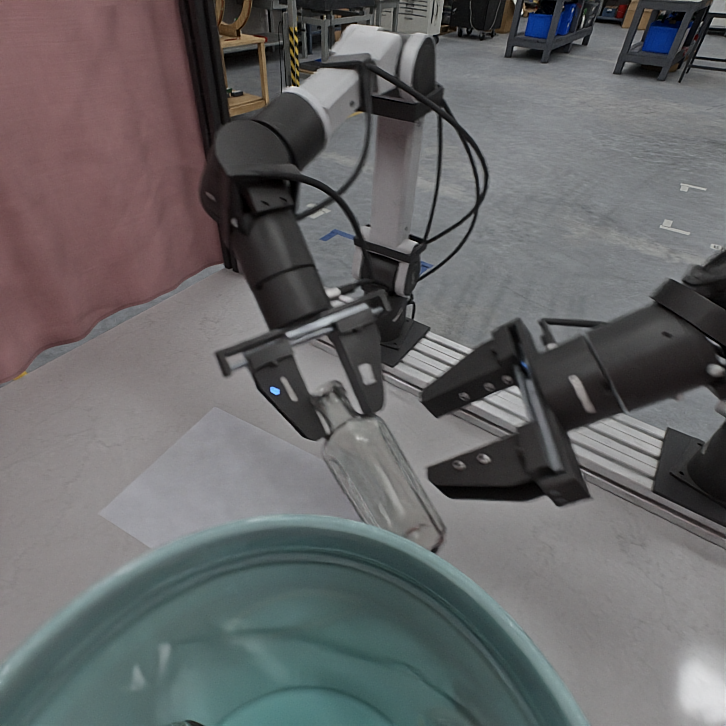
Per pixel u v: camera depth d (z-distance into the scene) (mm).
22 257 715
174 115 829
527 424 299
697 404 1969
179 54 788
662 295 281
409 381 758
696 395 2009
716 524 583
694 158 4328
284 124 388
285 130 387
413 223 3122
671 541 601
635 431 681
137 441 678
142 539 570
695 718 466
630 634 517
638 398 285
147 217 853
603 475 648
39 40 634
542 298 2516
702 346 264
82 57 674
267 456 668
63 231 760
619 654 502
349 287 405
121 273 869
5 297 726
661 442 668
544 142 4531
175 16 758
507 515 616
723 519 576
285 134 387
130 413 717
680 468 624
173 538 573
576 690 477
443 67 7000
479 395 375
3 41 609
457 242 2949
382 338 786
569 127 4937
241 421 713
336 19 5000
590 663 495
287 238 369
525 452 287
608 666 494
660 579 564
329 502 618
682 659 503
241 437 691
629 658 500
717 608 543
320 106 410
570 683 481
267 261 363
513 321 375
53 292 767
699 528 600
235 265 1012
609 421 694
